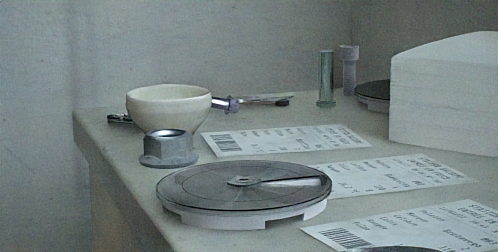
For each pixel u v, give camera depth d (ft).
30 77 4.310
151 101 2.587
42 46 4.299
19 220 4.419
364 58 4.599
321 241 1.863
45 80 4.331
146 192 2.201
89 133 2.783
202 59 4.517
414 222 1.955
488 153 2.435
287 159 2.449
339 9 4.661
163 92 2.795
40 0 4.259
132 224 2.252
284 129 2.745
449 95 2.475
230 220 1.934
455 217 1.980
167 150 2.389
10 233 4.419
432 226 1.930
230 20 4.519
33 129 4.358
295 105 3.068
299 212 1.966
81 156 4.443
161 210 2.073
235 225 1.936
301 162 2.420
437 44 2.644
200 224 1.959
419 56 2.522
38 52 4.299
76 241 4.513
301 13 4.611
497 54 2.472
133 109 2.623
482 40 2.671
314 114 2.938
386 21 4.349
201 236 1.911
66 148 4.417
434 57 2.497
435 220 1.965
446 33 3.856
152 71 4.461
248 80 4.600
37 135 4.368
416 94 2.534
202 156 2.493
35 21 4.270
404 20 4.185
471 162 2.389
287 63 4.639
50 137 4.386
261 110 3.007
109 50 4.387
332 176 2.282
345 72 3.181
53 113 4.370
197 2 4.459
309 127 2.762
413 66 2.526
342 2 4.659
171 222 1.996
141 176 2.327
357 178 2.263
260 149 2.536
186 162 2.395
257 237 1.899
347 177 2.272
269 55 4.606
